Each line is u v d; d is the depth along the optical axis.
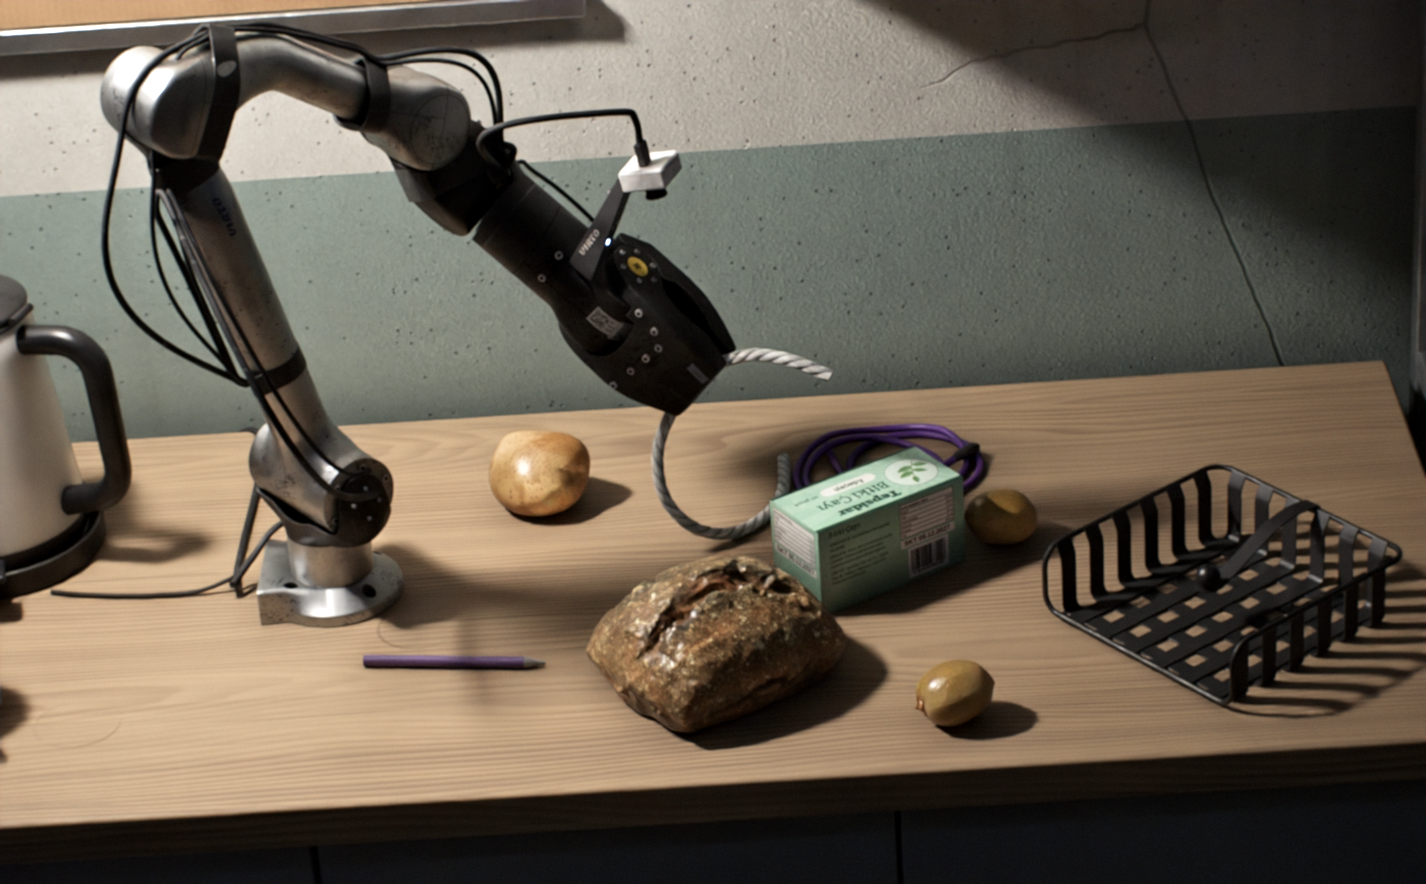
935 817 2.737
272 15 3.042
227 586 2.987
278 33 2.739
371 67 2.802
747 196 3.139
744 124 3.109
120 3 3.039
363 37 3.069
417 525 3.053
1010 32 3.072
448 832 2.716
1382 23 3.071
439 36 3.070
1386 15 3.068
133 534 3.071
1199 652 2.804
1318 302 3.190
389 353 3.205
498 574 2.975
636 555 2.987
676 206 3.143
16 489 2.973
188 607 2.962
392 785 2.722
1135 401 3.156
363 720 2.801
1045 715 2.746
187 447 3.196
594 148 3.118
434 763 2.743
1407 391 3.231
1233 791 2.729
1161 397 3.159
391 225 3.149
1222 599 2.865
